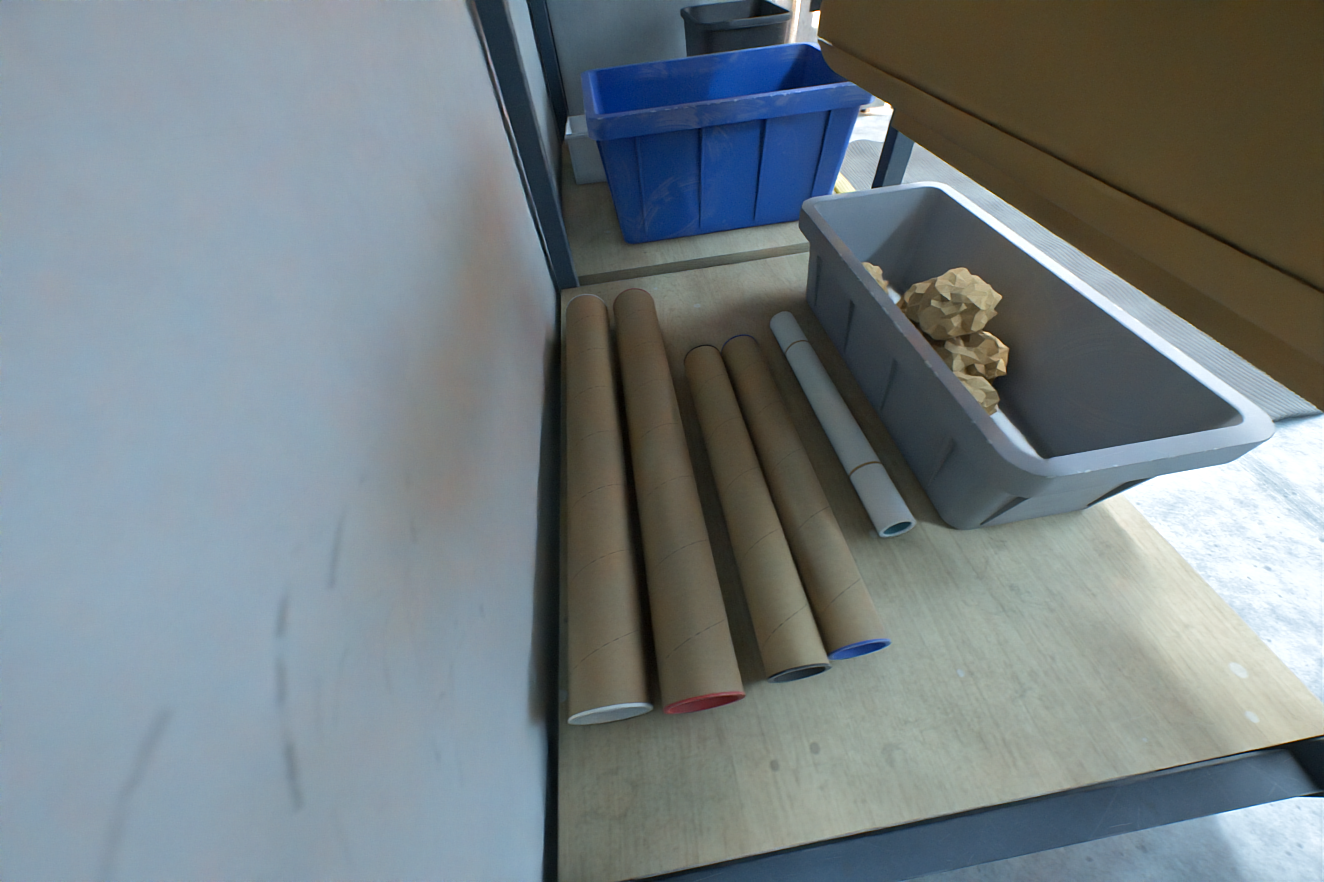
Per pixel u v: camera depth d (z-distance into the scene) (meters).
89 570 0.110
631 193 0.907
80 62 0.126
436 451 0.299
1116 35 0.244
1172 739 0.383
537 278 0.746
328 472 0.197
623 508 0.504
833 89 0.797
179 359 0.141
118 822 0.108
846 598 0.421
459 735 0.270
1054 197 0.305
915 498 0.548
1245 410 0.393
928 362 0.460
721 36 1.082
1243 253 0.204
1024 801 0.392
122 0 0.141
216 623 0.139
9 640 0.095
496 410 0.432
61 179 0.118
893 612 0.465
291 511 0.174
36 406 0.106
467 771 0.272
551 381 0.723
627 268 0.941
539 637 0.451
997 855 0.363
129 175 0.135
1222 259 0.214
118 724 0.111
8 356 0.102
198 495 0.140
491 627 0.340
